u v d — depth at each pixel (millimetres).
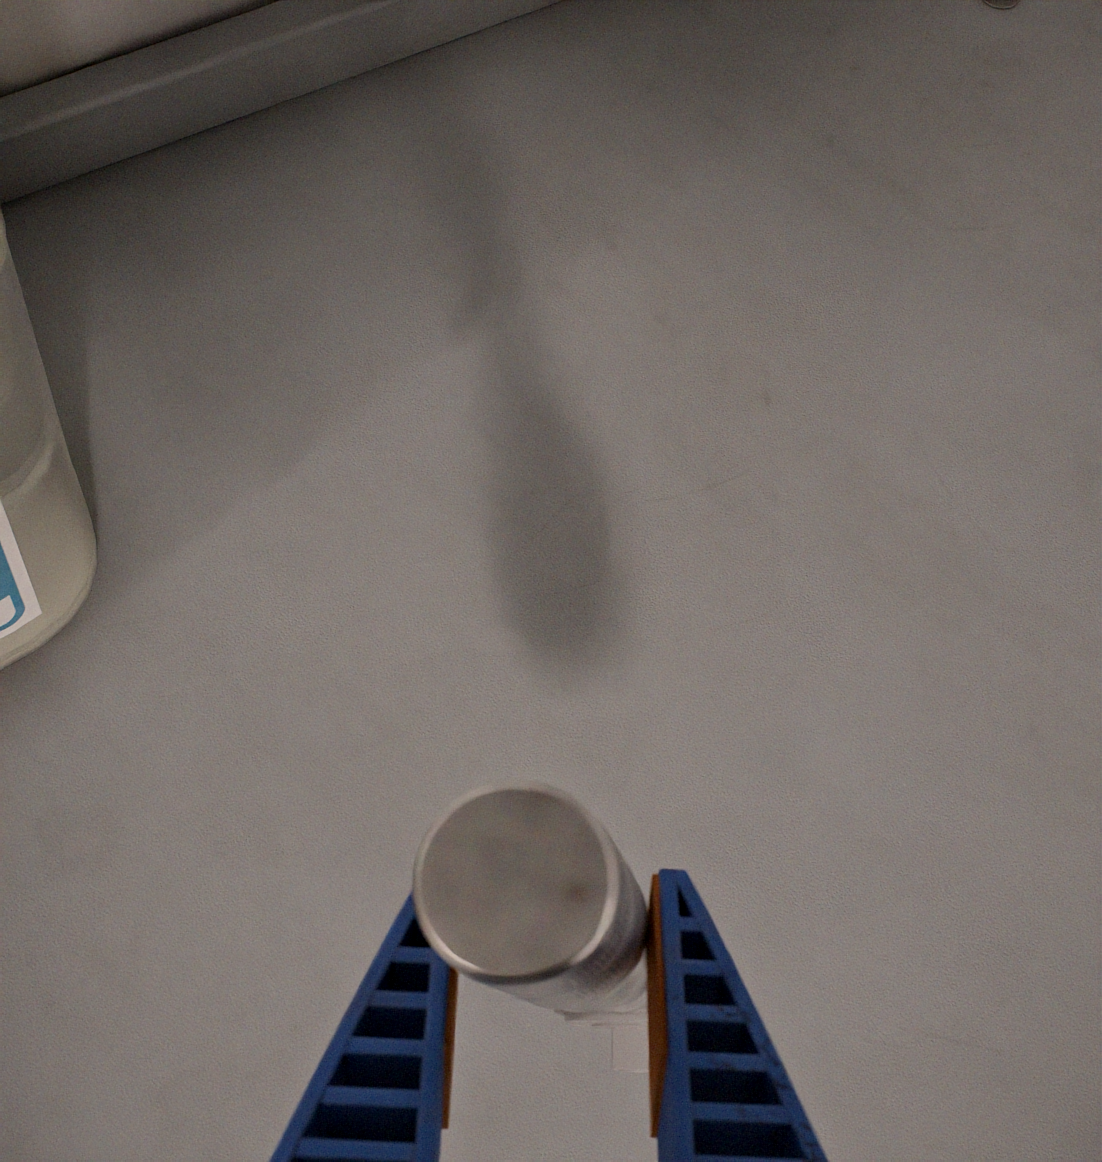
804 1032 589
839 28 772
